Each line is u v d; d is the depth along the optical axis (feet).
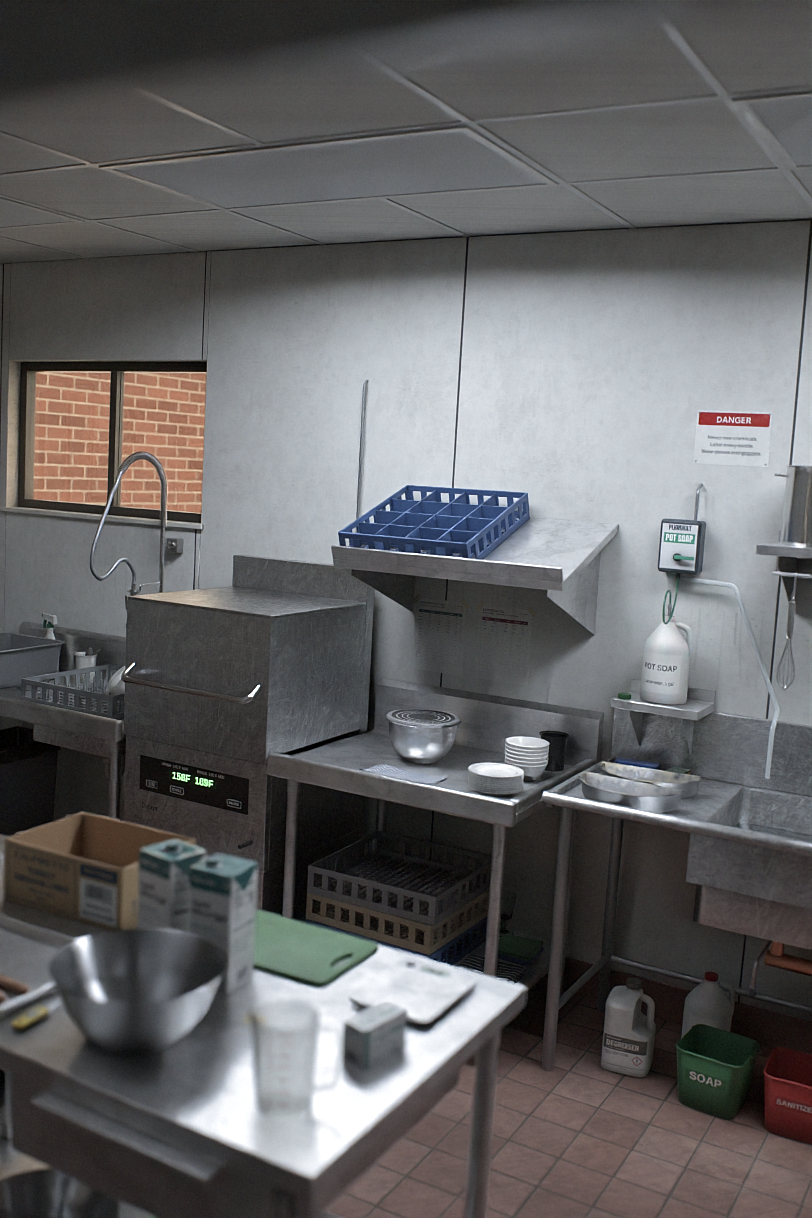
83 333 17.175
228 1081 6.061
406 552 12.832
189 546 16.482
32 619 18.156
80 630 17.607
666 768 13.152
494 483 14.065
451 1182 10.126
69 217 13.973
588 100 8.665
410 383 14.530
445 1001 7.003
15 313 17.844
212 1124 5.654
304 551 15.511
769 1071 11.396
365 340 14.803
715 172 10.509
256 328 15.626
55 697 15.060
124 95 1.737
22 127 10.203
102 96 1.746
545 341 13.602
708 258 12.595
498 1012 7.031
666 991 13.438
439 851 14.832
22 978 7.089
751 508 12.576
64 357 17.400
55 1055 6.215
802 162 9.871
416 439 14.548
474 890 13.416
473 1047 6.747
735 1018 13.054
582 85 8.339
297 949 7.696
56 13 1.744
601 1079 12.036
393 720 13.239
